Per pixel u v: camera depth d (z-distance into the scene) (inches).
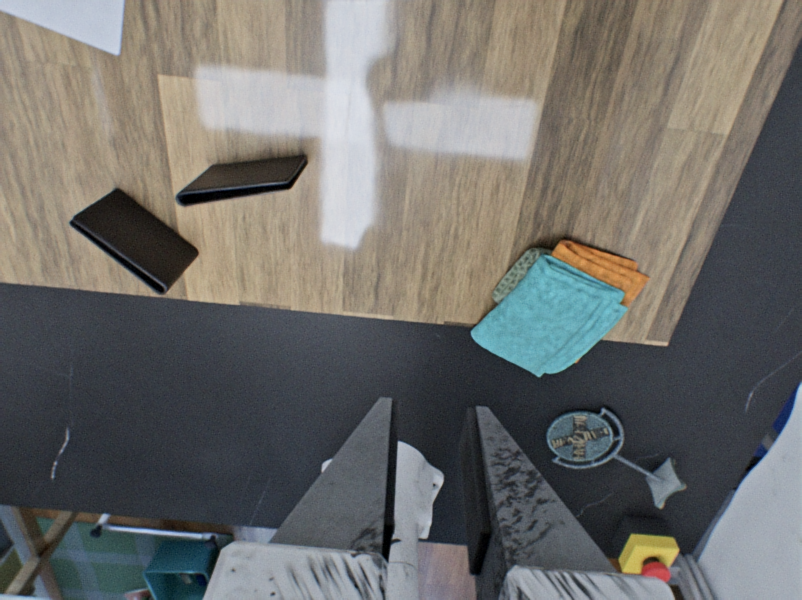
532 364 25.39
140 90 20.62
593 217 22.74
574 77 19.90
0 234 24.02
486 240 23.44
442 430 29.60
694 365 26.75
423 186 22.26
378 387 28.13
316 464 31.33
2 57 20.15
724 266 23.86
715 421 28.64
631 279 23.53
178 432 30.31
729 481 31.00
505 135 21.07
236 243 23.89
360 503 3.45
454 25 19.13
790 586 26.83
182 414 29.58
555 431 29.04
